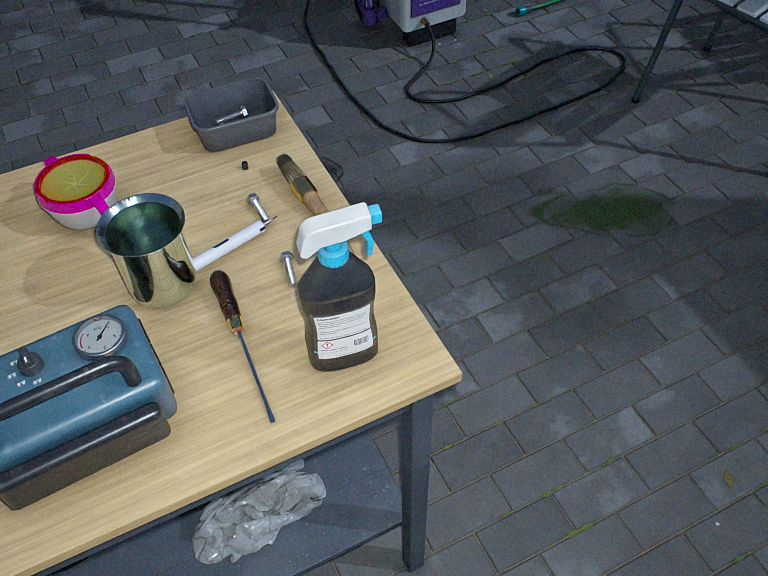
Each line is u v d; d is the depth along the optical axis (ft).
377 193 7.658
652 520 5.490
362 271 2.982
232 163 4.270
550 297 6.784
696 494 5.605
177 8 9.884
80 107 8.624
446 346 6.475
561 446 5.870
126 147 4.373
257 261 3.808
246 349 3.430
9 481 2.829
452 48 9.207
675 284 6.852
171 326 3.565
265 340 3.504
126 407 2.997
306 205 3.987
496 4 9.797
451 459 5.818
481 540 5.421
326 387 3.339
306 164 4.253
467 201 7.565
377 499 4.939
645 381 6.219
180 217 3.421
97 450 2.949
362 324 3.193
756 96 8.514
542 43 9.236
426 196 7.619
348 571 5.302
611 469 5.743
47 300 3.677
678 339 6.475
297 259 3.811
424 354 3.439
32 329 3.569
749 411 6.029
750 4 7.049
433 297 6.822
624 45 9.181
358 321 3.164
